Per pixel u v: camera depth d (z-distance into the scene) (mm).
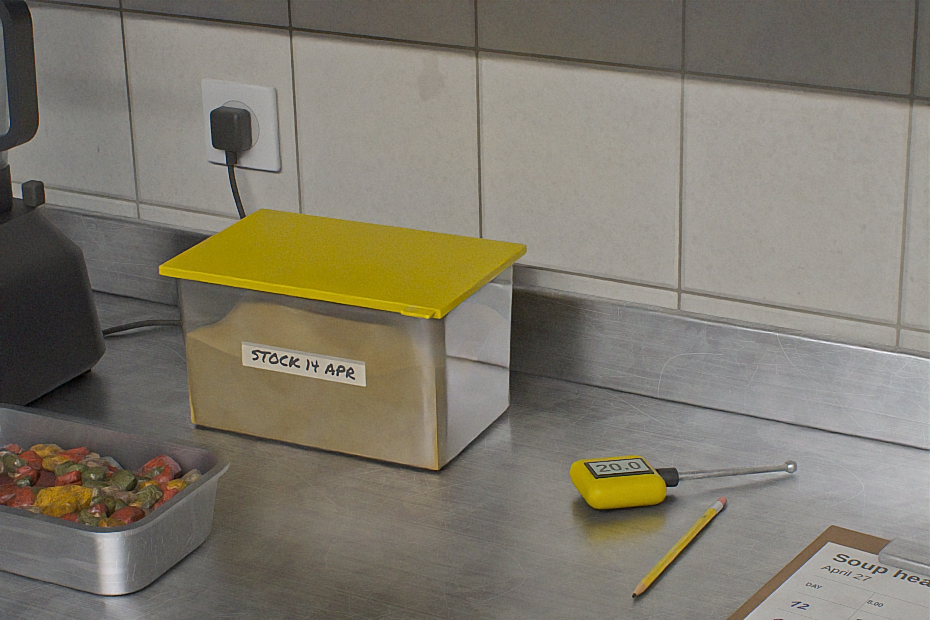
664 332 1805
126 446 1637
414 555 1567
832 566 1526
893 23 1629
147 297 2091
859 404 1735
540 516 1623
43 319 1831
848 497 1642
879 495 1644
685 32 1720
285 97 1946
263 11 1925
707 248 1778
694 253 1786
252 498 1665
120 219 2077
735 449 1731
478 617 1476
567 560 1553
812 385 1751
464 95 1847
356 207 1948
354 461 1726
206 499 1571
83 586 1517
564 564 1548
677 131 1755
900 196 1675
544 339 1870
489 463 1716
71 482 1579
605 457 1661
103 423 1653
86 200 2113
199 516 1568
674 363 1811
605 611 1480
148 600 1511
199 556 1573
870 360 1716
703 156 1751
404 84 1875
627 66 1758
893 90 1648
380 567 1550
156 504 1562
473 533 1598
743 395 1787
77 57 2055
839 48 1658
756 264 1760
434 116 1871
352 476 1699
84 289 1878
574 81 1788
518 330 1880
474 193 1877
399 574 1539
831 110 1680
